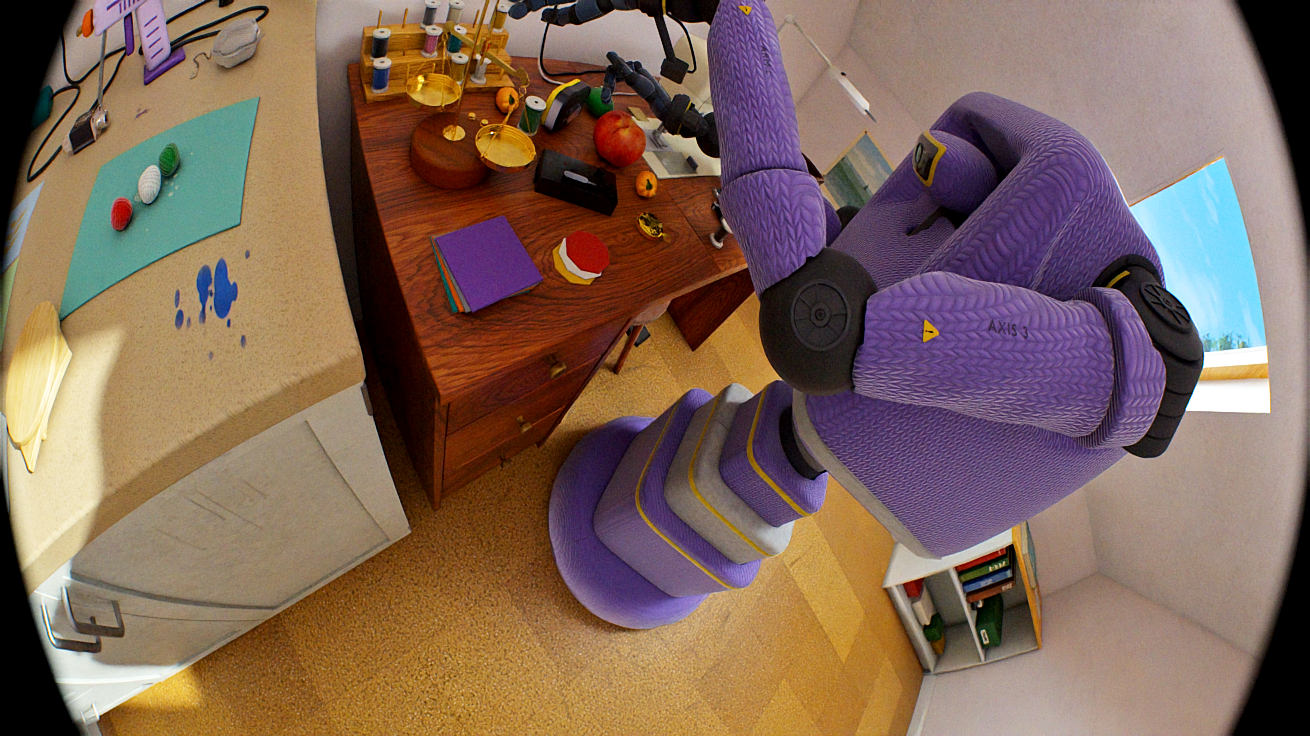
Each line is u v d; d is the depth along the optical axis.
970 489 0.324
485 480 1.001
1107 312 0.134
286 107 0.185
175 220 0.103
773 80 0.247
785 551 1.469
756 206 0.246
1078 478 0.241
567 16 0.324
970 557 1.325
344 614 0.634
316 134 0.197
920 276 0.209
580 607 0.983
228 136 0.142
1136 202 0.478
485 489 0.990
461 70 0.501
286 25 0.204
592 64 0.818
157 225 0.091
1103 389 0.131
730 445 0.714
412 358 0.450
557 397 0.792
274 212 0.161
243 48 0.148
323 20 0.333
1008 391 0.173
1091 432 0.148
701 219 0.730
